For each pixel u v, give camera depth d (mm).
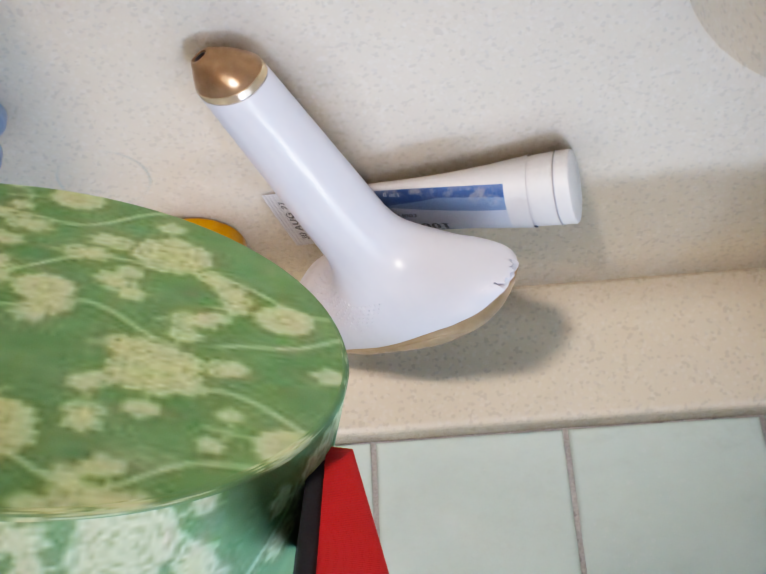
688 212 757
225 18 611
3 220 180
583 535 742
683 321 794
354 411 779
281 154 627
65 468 133
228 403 149
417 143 693
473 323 655
